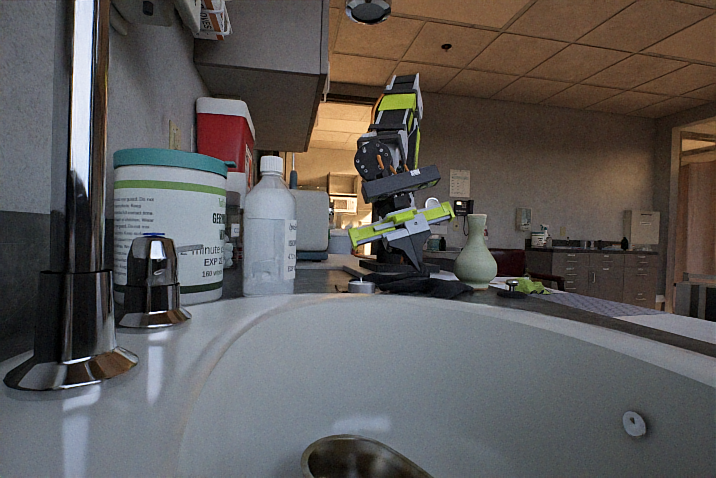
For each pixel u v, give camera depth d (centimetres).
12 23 30.5
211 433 18.6
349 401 38.6
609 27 260.2
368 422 38.2
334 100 379.5
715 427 18.5
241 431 25.1
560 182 426.5
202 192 42.3
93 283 16.2
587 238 435.0
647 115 437.8
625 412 23.7
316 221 99.6
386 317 40.2
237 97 109.8
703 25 252.8
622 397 24.0
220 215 45.4
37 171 34.4
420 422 37.6
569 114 426.7
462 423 35.5
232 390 23.6
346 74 354.4
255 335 29.0
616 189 441.0
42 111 34.8
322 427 36.5
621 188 442.3
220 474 20.1
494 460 32.3
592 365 26.5
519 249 382.6
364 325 40.1
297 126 140.5
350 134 571.1
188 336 24.0
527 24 261.0
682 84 348.2
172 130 73.0
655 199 448.8
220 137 90.4
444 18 258.0
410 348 39.4
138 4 44.5
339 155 671.8
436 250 347.4
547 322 31.5
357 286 50.3
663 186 439.2
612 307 170.8
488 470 32.1
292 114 126.4
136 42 55.7
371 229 62.1
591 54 299.5
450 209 64.0
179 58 77.6
